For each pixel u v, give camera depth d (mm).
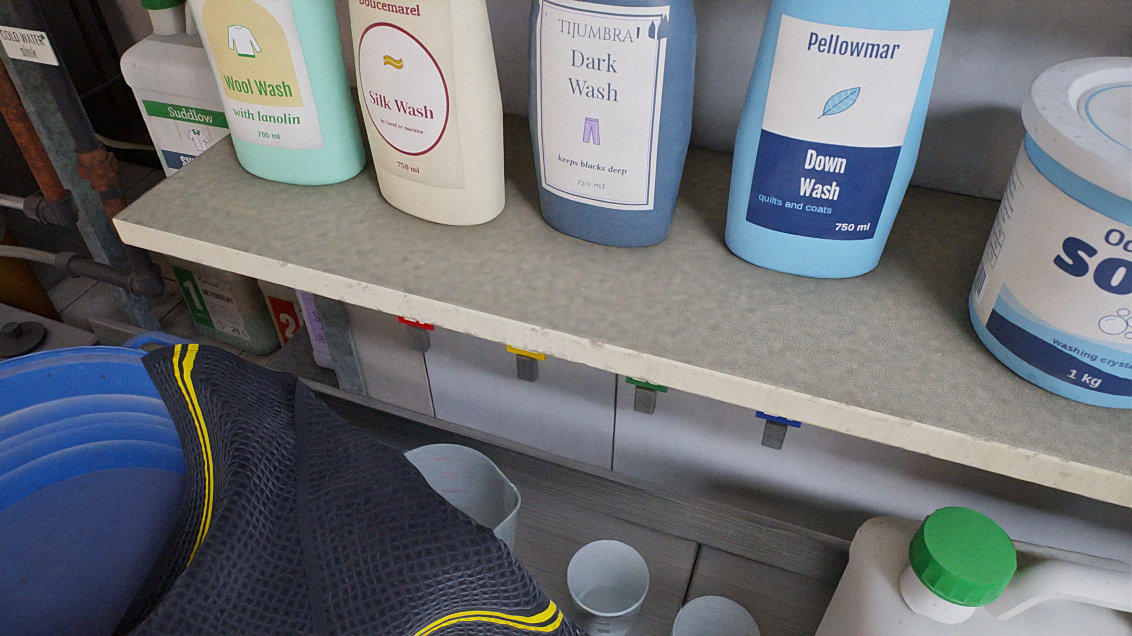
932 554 425
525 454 769
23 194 2298
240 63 474
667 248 471
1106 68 361
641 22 377
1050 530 676
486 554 591
